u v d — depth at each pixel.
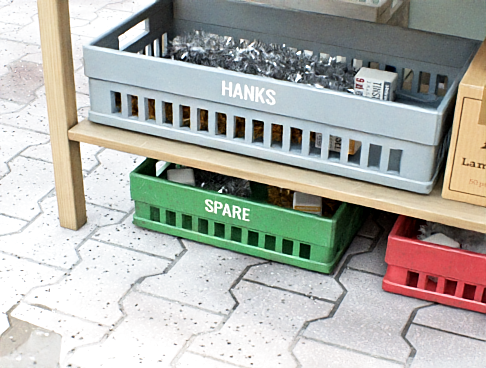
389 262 1.492
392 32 1.584
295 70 1.617
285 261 1.584
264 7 1.656
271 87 1.393
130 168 1.864
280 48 1.656
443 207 1.367
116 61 1.480
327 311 1.491
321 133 1.444
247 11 1.673
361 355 1.401
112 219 1.707
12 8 2.614
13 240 1.646
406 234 1.578
